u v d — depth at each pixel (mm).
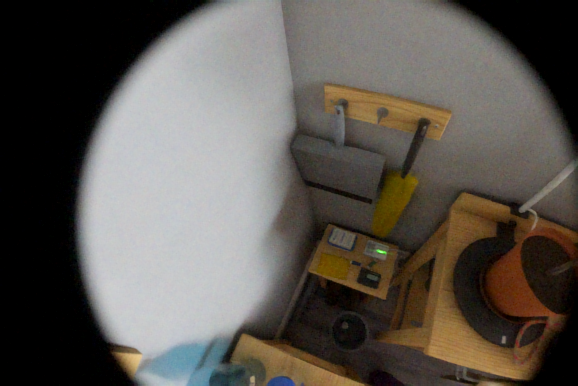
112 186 209
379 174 558
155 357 334
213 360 542
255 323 765
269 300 835
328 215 1004
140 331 294
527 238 400
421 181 623
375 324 1194
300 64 449
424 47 343
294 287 1150
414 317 915
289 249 872
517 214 519
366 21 338
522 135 400
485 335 432
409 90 420
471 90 373
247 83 359
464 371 566
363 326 1037
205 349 491
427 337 475
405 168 543
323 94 496
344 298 1261
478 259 515
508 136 415
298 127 606
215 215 398
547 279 357
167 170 274
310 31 382
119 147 203
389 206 655
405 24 322
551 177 443
